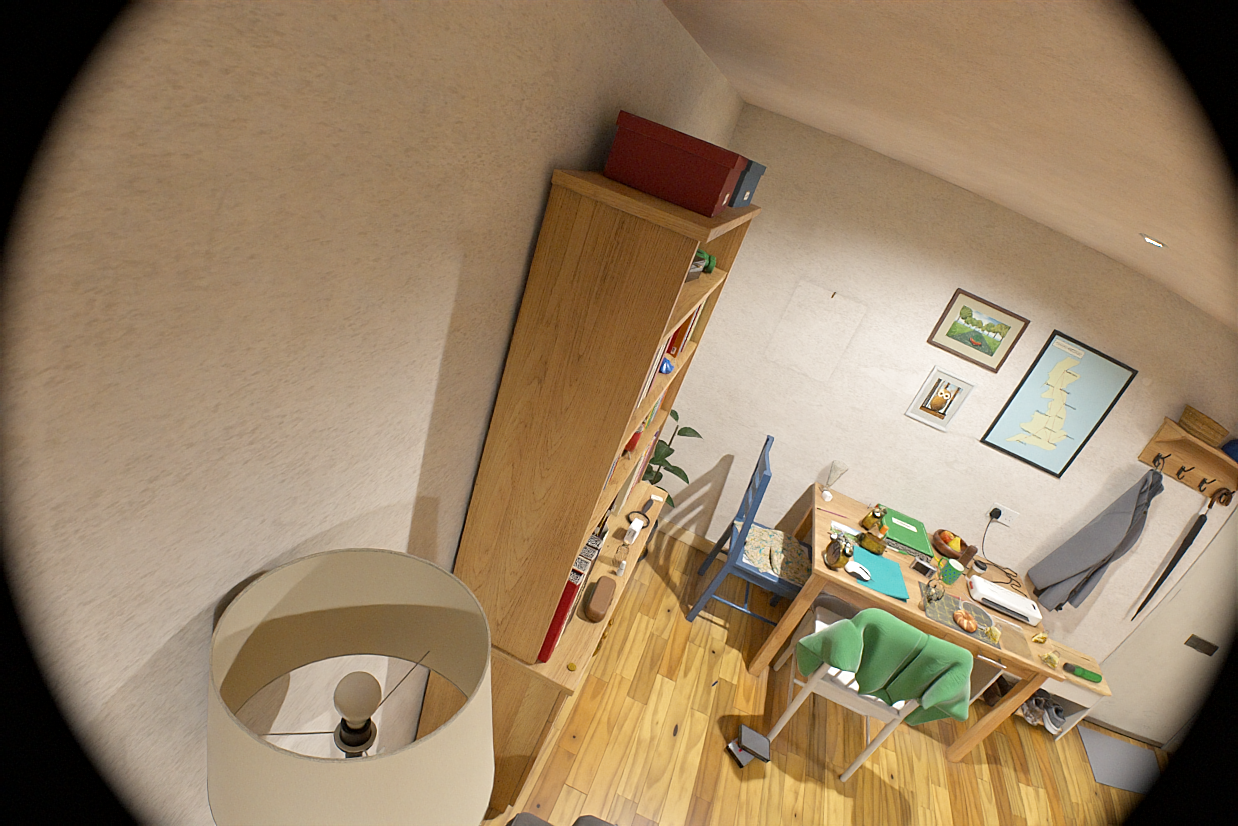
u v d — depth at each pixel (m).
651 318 0.977
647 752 2.113
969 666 1.833
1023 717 2.878
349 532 0.837
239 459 0.554
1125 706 2.869
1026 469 2.601
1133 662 2.763
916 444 2.724
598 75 0.952
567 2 0.748
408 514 1.015
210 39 0.338
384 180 0.584
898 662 1.893
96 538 0.415
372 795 0.504
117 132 0.308
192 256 0.409
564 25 0.771
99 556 0.423
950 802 2.271
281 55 0.400
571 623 1.560
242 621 0.631
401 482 0.935
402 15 0.494
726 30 1.115
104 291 0.349
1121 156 0.760
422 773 0.534
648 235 0.926
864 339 2.620
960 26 0.587
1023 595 2.596
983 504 2.727
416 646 0.854
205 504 0.530
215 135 0.381
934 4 0.558
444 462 1.070
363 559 0.736
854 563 2.312
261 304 0.500
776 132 2.409
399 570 0.757
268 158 0.436
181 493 0.494
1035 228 2.232
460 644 0.792
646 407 1.408
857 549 2.459
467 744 0.591
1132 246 1.560
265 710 0.794
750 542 2.717
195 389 0.465
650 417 1.921
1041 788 2.450
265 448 0.586
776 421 2.896
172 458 0.469
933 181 2.293
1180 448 2.315
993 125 0.982
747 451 3.006
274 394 0.566
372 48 0.482
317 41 0.424
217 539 0.565
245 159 0.416
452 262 0.789
